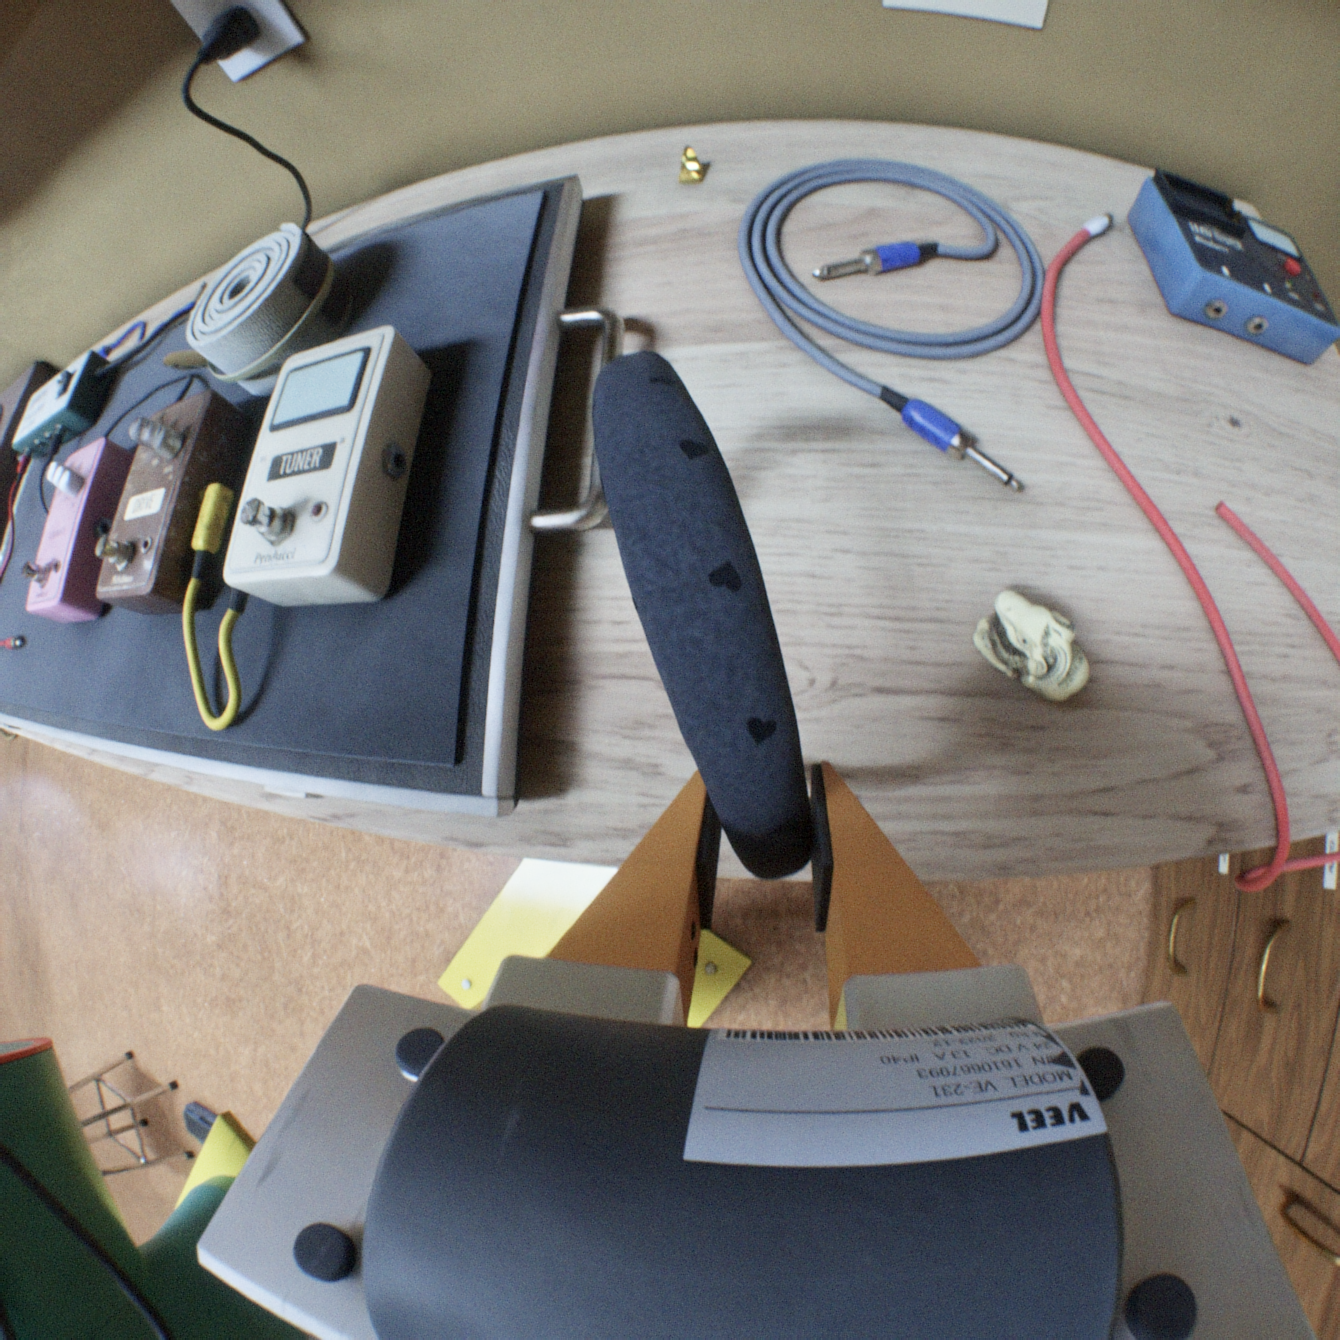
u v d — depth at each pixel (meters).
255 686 0.229
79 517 0.245
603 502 0.226
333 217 0.364
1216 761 0.176
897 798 0.203
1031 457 0.219
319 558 0.188
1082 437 0.216
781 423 0.244
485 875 1.014
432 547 0.224
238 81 0.223
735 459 0.244
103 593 0.220
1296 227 0.214
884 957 0.074
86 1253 0.095
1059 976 0.780
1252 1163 0.280
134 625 0.260
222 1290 0.140
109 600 0.222
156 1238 0.152
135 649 0.256
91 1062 1.111
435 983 0.985
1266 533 0.186
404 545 0.227
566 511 0.226
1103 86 0.199
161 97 0.209
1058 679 0.173
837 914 0.087
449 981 0.969
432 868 1.035
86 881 1.237
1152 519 0.199
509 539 0.221
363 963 1.019
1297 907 0.365
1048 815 0.190
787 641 0.224
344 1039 0.053
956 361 0.235
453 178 0.340
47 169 0.217
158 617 0.255
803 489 0.236
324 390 0.206
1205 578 0.191
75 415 0.308
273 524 0.186
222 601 0.245
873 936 0.078
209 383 0.293
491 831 0.230
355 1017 0.056
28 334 0.394
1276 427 0.192
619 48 0.253
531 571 0.236
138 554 0.217
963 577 0.215
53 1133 0.122
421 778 0.208
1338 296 0.244
